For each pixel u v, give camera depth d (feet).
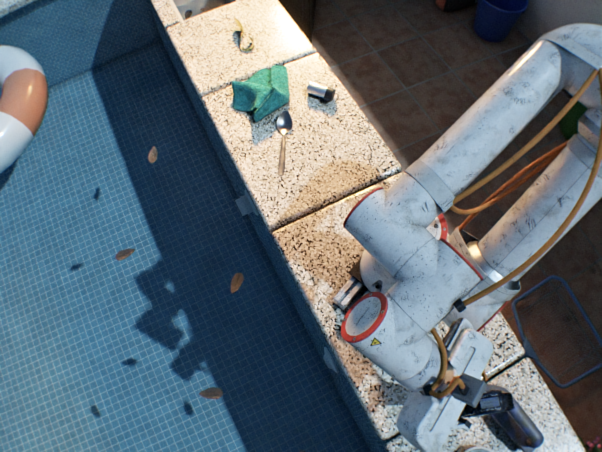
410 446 2.805
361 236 2.019
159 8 4.511
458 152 1.921
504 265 2.264
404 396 2.937
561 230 1.663
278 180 3.614
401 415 2.119
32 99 4.050
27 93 4.023
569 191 2.002
